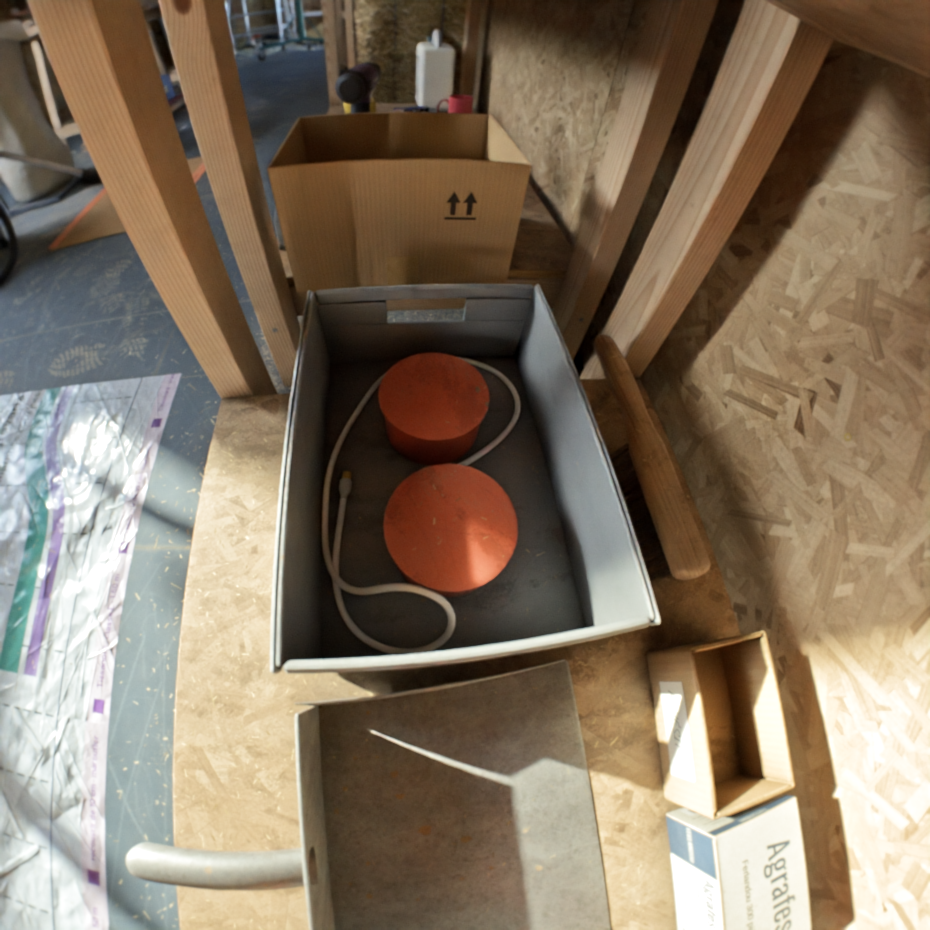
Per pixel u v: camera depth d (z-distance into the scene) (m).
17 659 0.403
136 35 0.171
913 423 0.195
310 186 0.436
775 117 0.216
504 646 0.221
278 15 3.590
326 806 0.242
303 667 0.207
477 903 0.202
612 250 0.532
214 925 0.172
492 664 0.315
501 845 0.230
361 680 0.303
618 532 0.276
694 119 0.370
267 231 0.489
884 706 0.190
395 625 0.326
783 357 0.321
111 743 0.373
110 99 0.174
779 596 0.326
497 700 0.298
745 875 0.159
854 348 0.242
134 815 0.326
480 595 0.345
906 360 0.197
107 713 0.394
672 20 0.272
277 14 3.576
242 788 0.242
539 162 0.867
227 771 0.248
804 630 0.289
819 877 0.185
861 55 0.159
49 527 0.529
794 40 0.163
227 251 0.980
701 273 0.362
